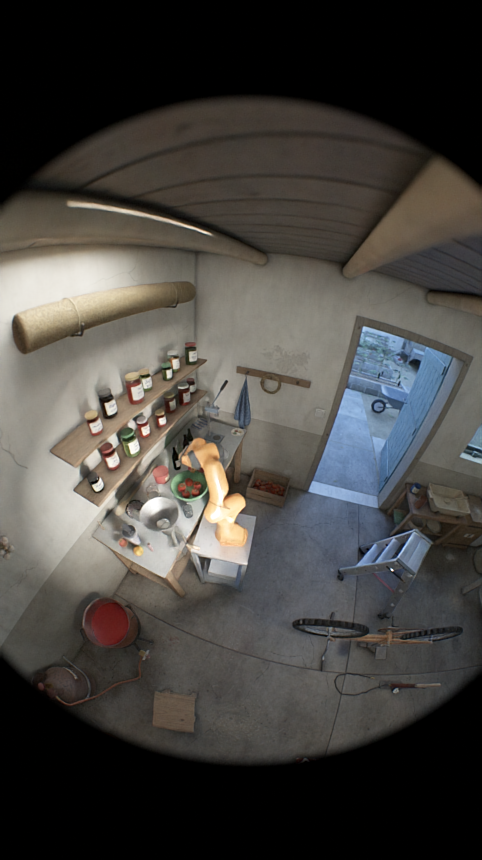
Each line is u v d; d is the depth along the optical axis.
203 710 0.914
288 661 1.298
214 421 2.661
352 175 0.222
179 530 1.469
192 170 0.258
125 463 1.338
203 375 2.349
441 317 1.315
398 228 0.249
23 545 0.765
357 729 0.721
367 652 1.298
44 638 0.779
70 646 0.994
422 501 1.909
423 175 0.118
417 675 1.004
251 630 1.521
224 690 1.075
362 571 1.681
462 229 0.132
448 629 0.772
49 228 0.232
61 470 1.018
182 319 1.815
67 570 1.077
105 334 1.106
